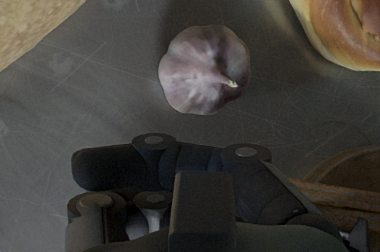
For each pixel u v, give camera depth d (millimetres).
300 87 478
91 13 447
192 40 424
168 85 431
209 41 425
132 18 453
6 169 438
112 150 247
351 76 486
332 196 428
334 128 484
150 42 456
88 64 448
